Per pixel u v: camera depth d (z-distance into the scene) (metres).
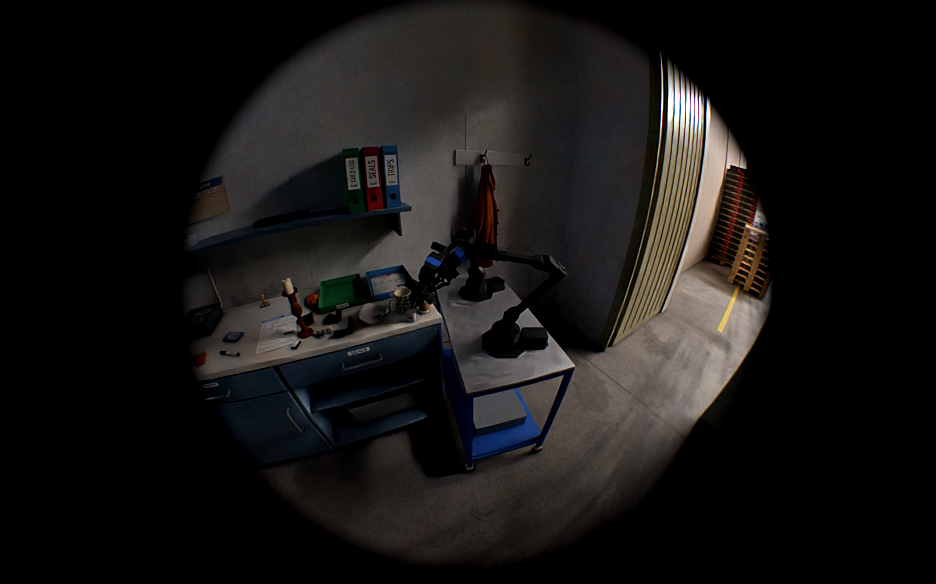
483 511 0.989
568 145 1.885
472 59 1.226
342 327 1.026
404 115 1.233
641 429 1.360
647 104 1.223
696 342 2.134
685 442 1.165
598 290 2.093
